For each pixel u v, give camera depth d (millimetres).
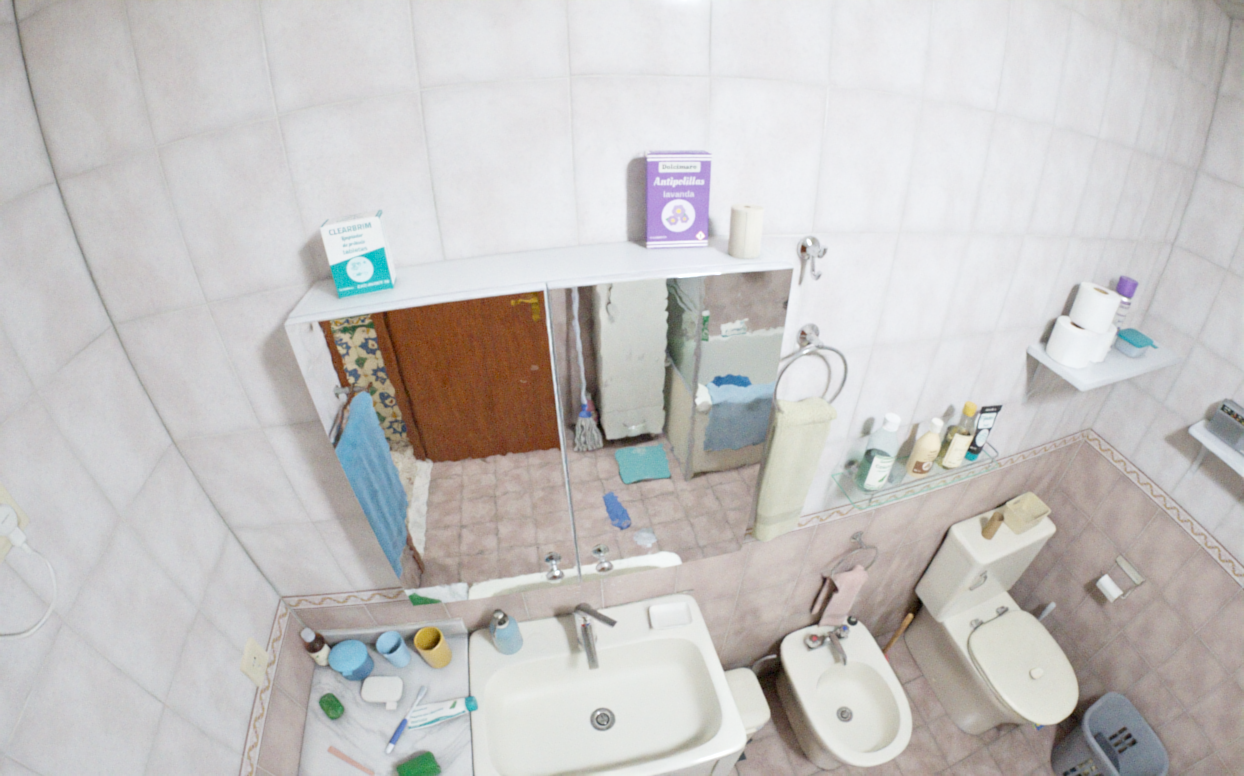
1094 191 889
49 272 470
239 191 576
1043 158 815
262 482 844
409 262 698
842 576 1421
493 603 1183
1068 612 1569
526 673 1175
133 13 400
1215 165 866
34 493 418
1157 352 1086
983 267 938
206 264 614
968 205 844
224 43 467
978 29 648
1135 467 1295
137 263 577
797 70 655
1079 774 1239
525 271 654
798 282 862
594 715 1153
